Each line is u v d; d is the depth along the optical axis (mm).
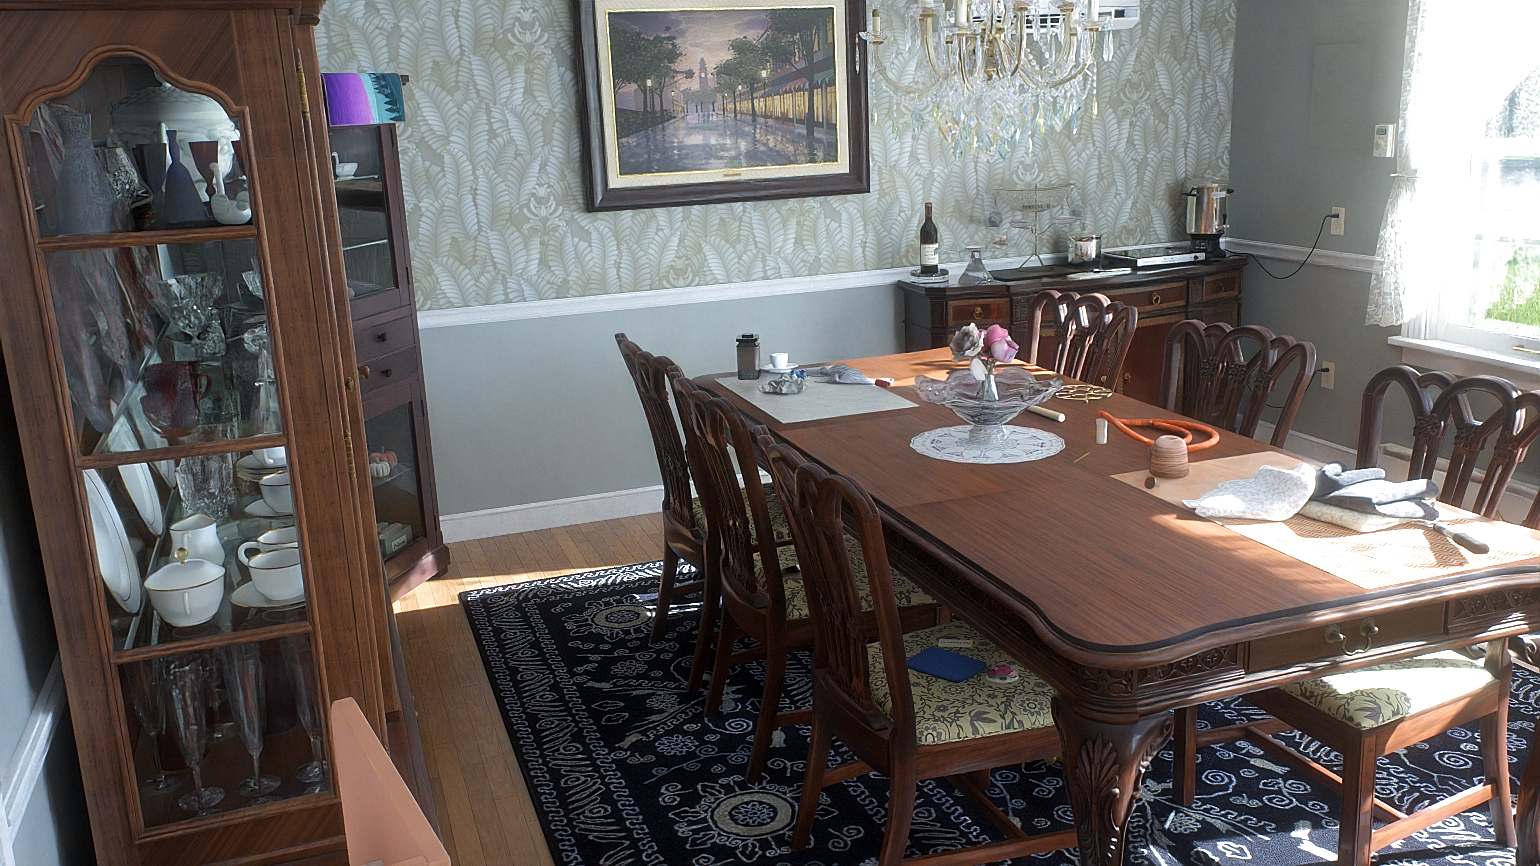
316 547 1834
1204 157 6062
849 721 2722
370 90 4288
